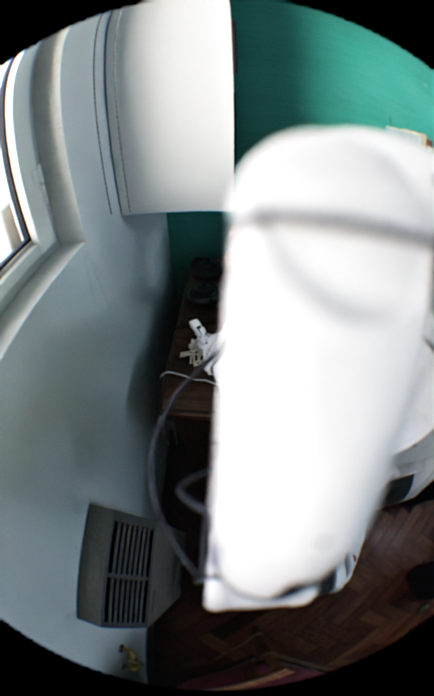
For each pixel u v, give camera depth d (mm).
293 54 472
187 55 299
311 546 86
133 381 790
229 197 569
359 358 85
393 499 347
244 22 352
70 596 283
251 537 97
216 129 446
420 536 833
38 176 326
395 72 375
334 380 85
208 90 373
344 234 87
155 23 199
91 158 413
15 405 293
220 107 405
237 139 795
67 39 117
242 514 101
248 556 100
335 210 86
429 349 228
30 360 332
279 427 91
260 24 354
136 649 416
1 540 192
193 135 459
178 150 486
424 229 85
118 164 507
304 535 87
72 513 396
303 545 87
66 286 419
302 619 656
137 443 816
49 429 371
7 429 270
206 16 189
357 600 669
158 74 337
